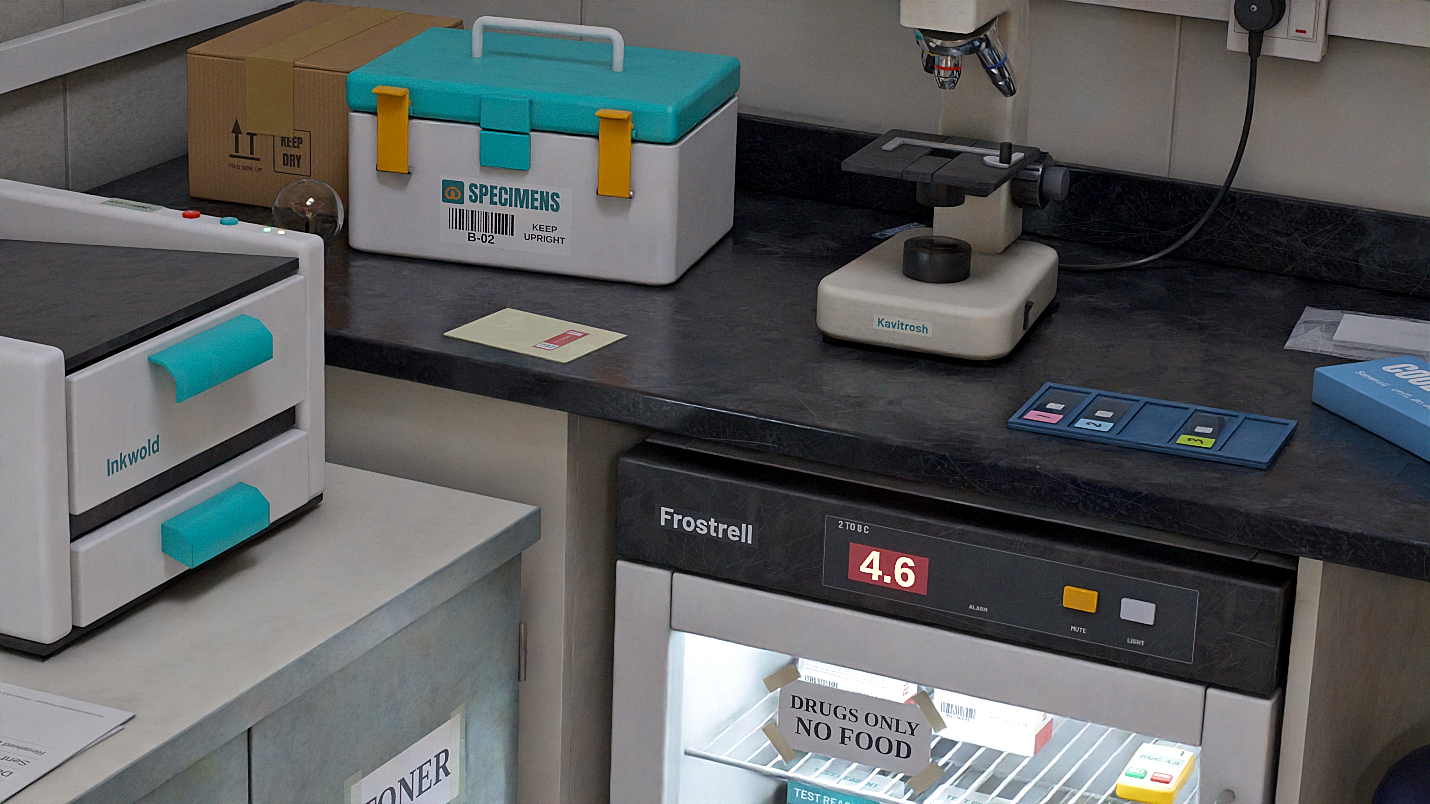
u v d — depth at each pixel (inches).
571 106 109.33
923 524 97.58
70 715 86.65
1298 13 110.80
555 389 101.56
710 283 111.25
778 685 101.80
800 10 120.66
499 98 109.68
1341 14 110.91
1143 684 95.86
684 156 109.98
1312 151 113.48
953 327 103.19
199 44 124.95
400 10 128.31
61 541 89.39
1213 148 115.05
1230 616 93.98
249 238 98.99
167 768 85.75
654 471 101.26
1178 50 114.62
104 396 89.90
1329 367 101.17
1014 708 106.65
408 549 98.96
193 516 94.13
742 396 100.12
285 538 99.47
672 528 101.53
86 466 89.70
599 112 108.16
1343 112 112.60
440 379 103.37
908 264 105.65
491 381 102.54
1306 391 102.45
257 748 90.47
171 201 118.61
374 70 111.66
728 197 116.21
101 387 89.70
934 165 103.58
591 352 103.69
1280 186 114.34
